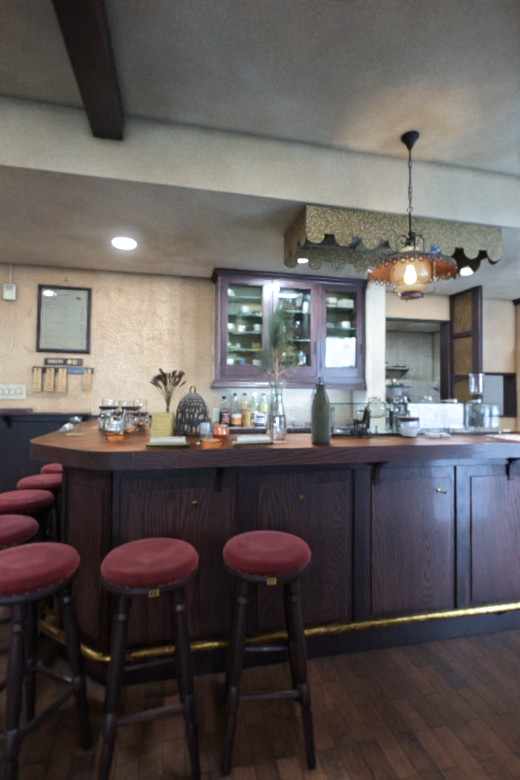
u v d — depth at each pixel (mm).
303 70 1633
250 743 1389
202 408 2063
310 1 1346
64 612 1337
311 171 2114
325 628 1721
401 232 2257
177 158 1959
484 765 1315
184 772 1281
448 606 2012
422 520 1984
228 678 1546
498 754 1356
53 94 1778
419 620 1814
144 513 1693
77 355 3268
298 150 2101
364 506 1913
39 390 3162
